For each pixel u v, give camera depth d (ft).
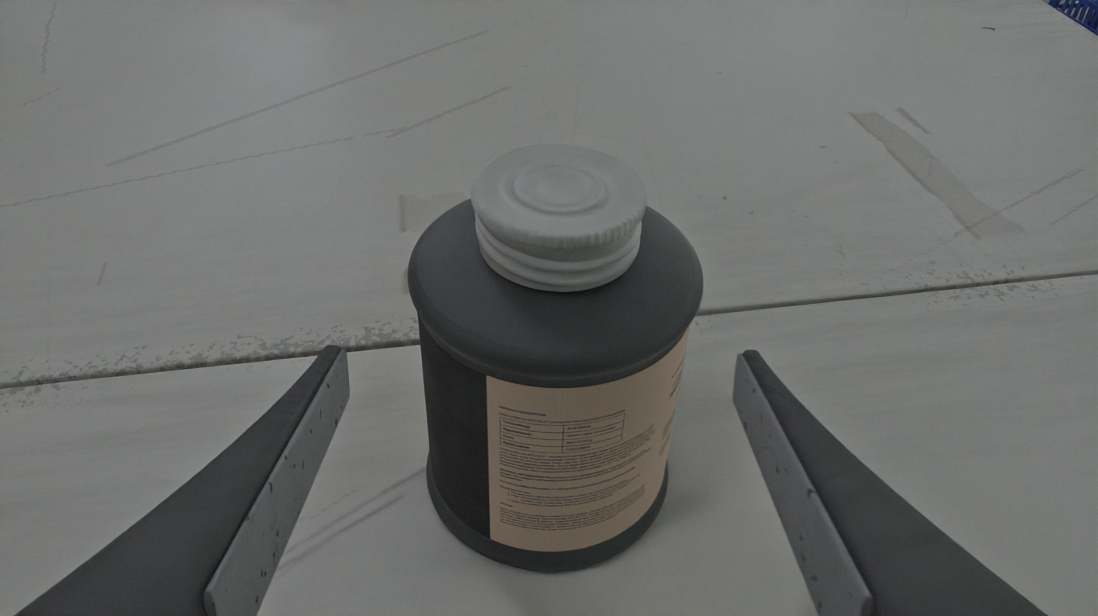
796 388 1.219
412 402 1.177
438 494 1.024
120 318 1.286
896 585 0.362
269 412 0.499
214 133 1.698
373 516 1.036
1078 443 1.158
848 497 0.424
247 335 1.266
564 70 1.954
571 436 0.844
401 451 1.112
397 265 1.401
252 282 1.358
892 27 2.196
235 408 1.159
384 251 1.428
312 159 1.637
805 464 0.459
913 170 1.674
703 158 1.683
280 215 1.496
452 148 1.683
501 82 1.900
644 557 1.005
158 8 2.145
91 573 0.361
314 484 1.068
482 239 0.830
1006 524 1.055
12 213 1.477
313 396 0.527
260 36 2.040
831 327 1.320
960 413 1.192
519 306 0.807
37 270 1.364
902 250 1.475
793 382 1.228
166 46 1.984
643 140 1.729
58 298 1.315
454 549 1.005
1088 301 1.386
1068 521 1.061
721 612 0.955
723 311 1.352
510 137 1.721
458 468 0.932
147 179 1.568
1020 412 1.197
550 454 0.859
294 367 1.220
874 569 0.375
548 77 1.925
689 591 0.973
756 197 1.585
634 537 1.001
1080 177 1.673
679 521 1.044
